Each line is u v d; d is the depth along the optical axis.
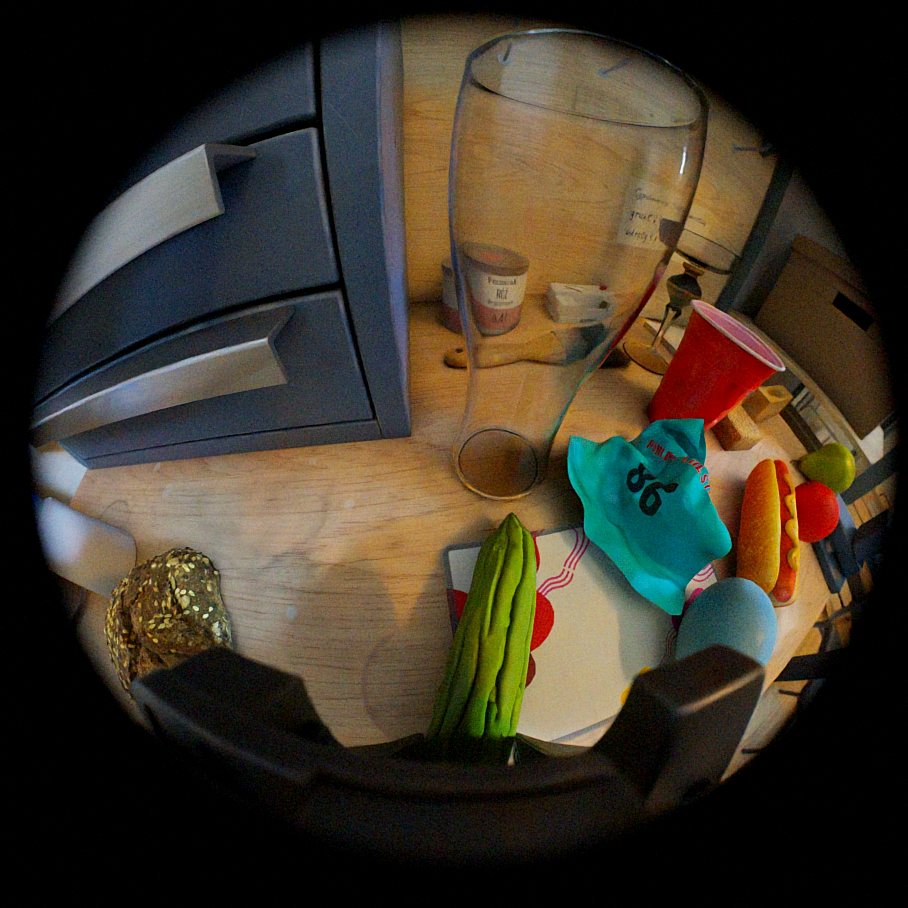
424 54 0.088
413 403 0.218
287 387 0.137
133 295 0.060
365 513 0.156
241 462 0.170
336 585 0.127
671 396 0.189
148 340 0.087
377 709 0.088
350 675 0.097
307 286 0.095
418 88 0.122
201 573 0.102
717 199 0.204
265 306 0.097
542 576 0.136
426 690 0.097
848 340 0.149
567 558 0.142
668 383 0.192
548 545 0.147
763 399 0.211
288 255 0.081
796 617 0.092
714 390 0.150
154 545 0.114
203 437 0.150
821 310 0.189
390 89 0.054
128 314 0.064
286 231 0.073
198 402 0.125
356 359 0.134
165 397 0.082
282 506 0.153
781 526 0.109
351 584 0.128
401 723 0.084
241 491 0.155
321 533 0.145
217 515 0.140
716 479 0.185
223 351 0.077
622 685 0.093
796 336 0.261
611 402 0.237
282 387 0.136
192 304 0.080
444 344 0.279
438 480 0.175
